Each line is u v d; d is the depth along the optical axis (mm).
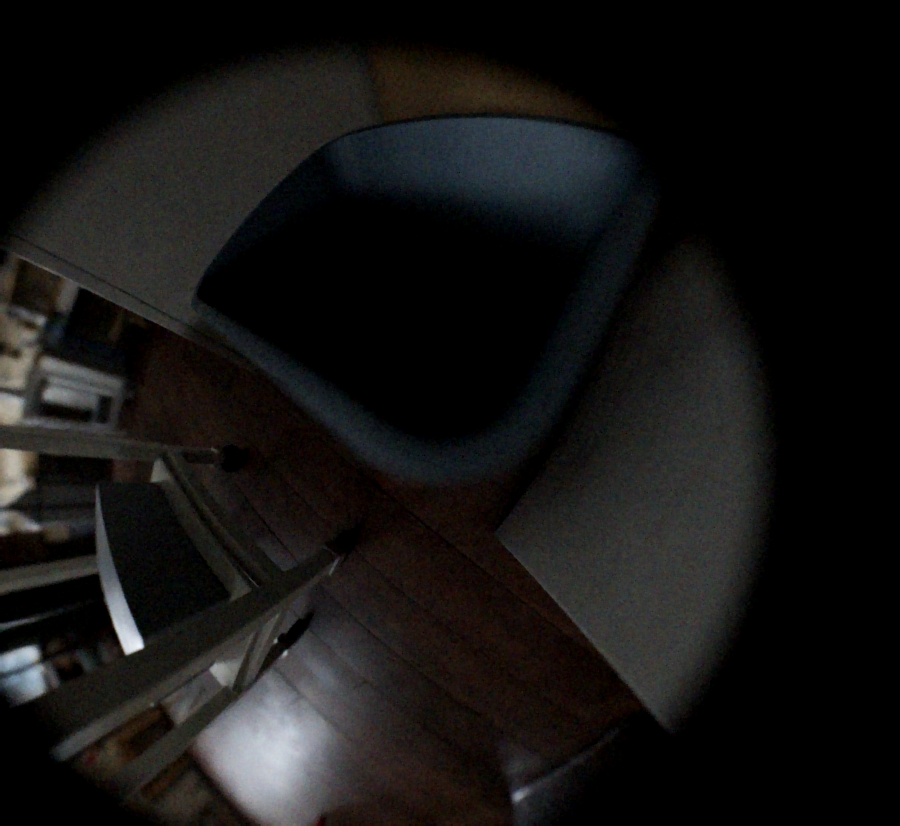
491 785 182
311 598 399
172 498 260
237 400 537
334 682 361
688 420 61
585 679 178
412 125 67
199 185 123
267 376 496
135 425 1026
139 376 1133
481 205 102
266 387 493
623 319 179
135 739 743
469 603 286
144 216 109
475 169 79
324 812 314
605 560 85
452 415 321
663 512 61
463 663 272
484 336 246
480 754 215
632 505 85
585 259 68
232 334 93
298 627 359
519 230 101
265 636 192
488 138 56
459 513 310
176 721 829
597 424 169
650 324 117
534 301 145
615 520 94
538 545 165
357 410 61
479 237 129
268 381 493
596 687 165
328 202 146
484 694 245
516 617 252
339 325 286
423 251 185
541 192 67
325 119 130
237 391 542
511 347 218
